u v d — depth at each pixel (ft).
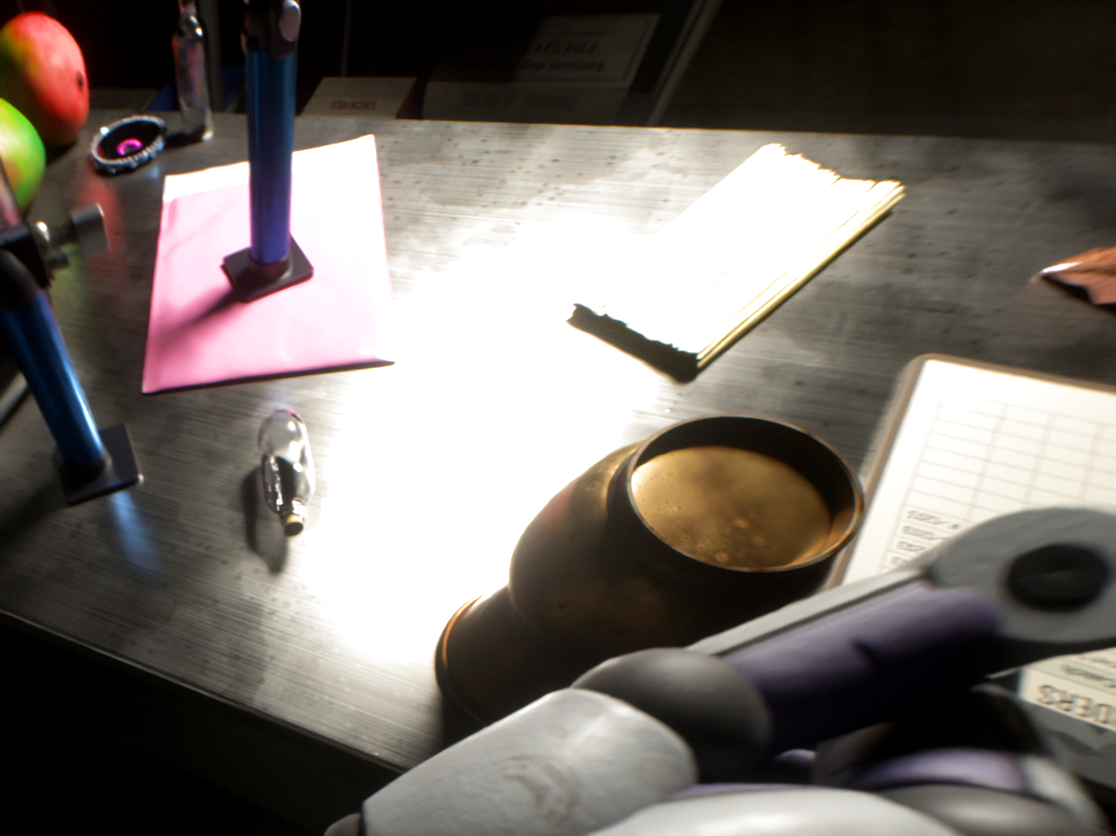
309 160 1.584
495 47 4.349
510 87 4.178
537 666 0.783
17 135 1.556
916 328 1.059
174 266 1.493
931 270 1.097
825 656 0.187
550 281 1.266
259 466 1.234
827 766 0.212
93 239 0.874
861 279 1.119
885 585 0.189
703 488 0.567
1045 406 0.946
